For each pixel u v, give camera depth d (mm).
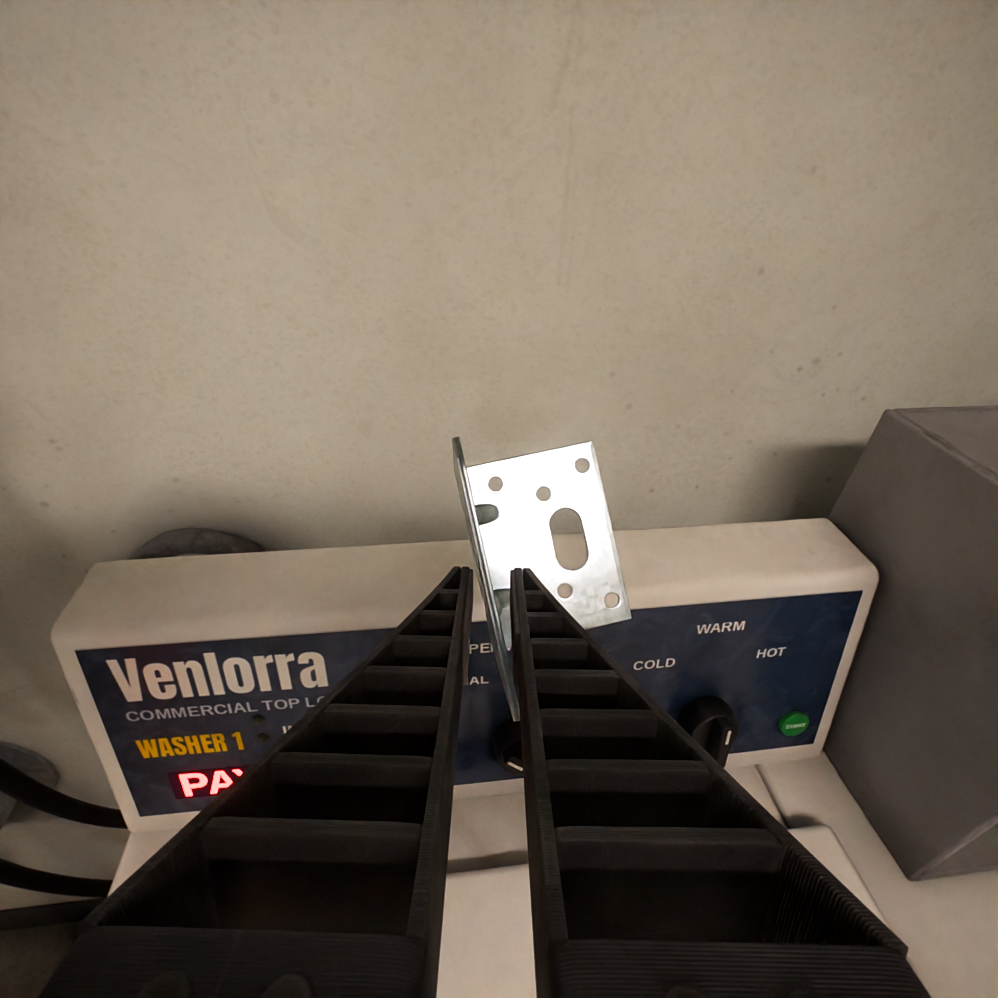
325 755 72
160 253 378
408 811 74
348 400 466
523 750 90
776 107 370
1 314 389
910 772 372
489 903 348
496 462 190
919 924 360
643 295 441
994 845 393
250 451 484
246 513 524
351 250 393
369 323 428
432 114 349
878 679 396
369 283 409
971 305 481
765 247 428
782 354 489
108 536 520
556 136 365
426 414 483
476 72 338
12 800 712
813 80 363
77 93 321
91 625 326
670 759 79
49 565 533
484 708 383
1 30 300
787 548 399
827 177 401
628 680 90
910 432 358
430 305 425
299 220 377
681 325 460
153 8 303
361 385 459
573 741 83
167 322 407
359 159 359
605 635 371
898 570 374
